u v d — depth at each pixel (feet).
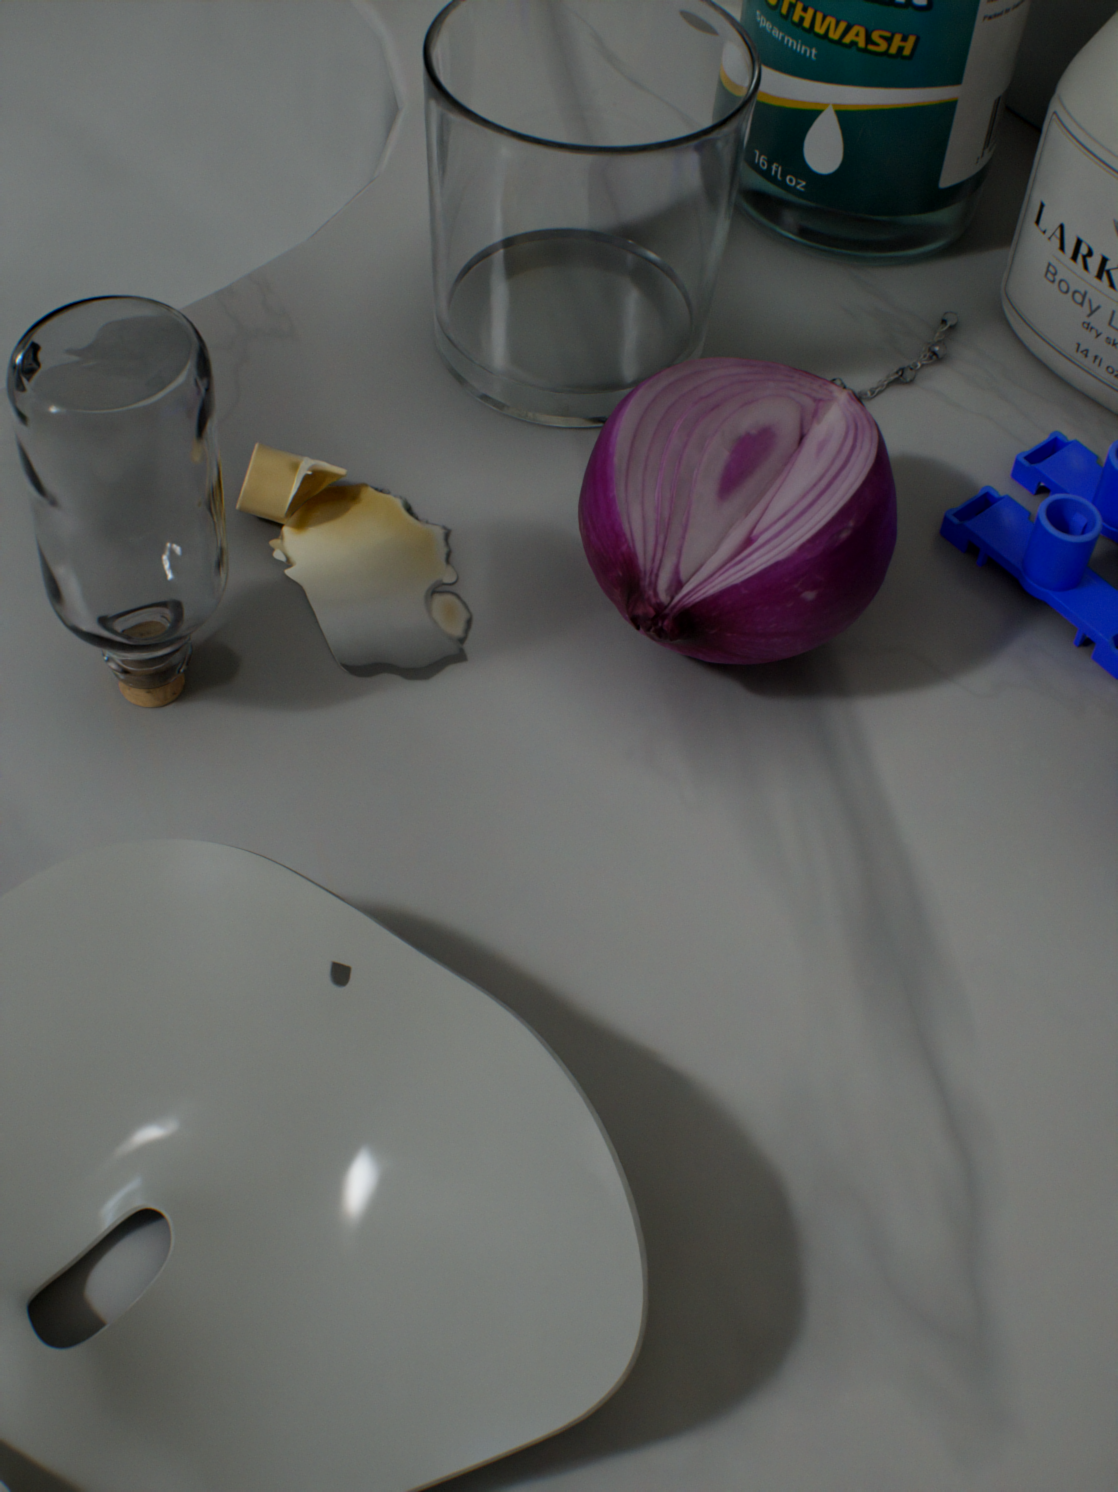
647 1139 1.325
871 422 1.495
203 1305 1.222
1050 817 1.503
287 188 2.405
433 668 1.553
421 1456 1.150
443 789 1.486
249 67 2.386
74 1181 1.271
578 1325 1.160
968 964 1.421
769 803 1.496
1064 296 1.729
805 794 1.503
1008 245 1.914
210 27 2.419
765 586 1.419
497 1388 1.162
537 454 1.698
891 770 1.521
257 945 1.286
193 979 1.289
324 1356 1.210
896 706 1.558
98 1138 1.281
